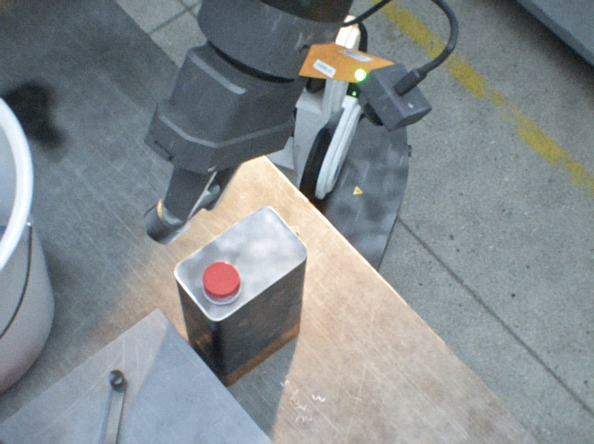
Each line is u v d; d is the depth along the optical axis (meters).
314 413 0.971
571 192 2.079
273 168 1.095
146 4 2.263
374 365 0.996
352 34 1.408
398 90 0.562
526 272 1.990
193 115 0.615
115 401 0.840
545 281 1.983
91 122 1.114
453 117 2.154
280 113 0.654
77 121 1.114
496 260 2.000
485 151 2.117
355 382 0.987
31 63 1.147
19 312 0.868
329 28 0.586
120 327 1.004
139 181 1.081
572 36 2.017
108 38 1.168
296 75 0.597
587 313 1.955
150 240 1.049
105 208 1.065
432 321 1.934
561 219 2.049
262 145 0.658
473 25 2.271
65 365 0.983
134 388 0.852
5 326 0.853
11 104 1.120
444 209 2.049
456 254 2.003
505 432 0.969
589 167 2.109
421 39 2.247
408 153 1.976
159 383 0.855
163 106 0.619
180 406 0.846
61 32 1.169
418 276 1.977
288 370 0.990
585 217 2.053
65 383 0.851
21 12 1.180
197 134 0.608
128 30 1.174
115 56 1.156
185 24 2.241
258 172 1.092
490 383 1.881
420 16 2.277
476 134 2.136
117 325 1.004
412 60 2.219
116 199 1.070
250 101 0.609
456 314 1.943
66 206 1.064
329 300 1.026
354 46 1.426
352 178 1.879
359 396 0.980
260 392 0.978
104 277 1.028
